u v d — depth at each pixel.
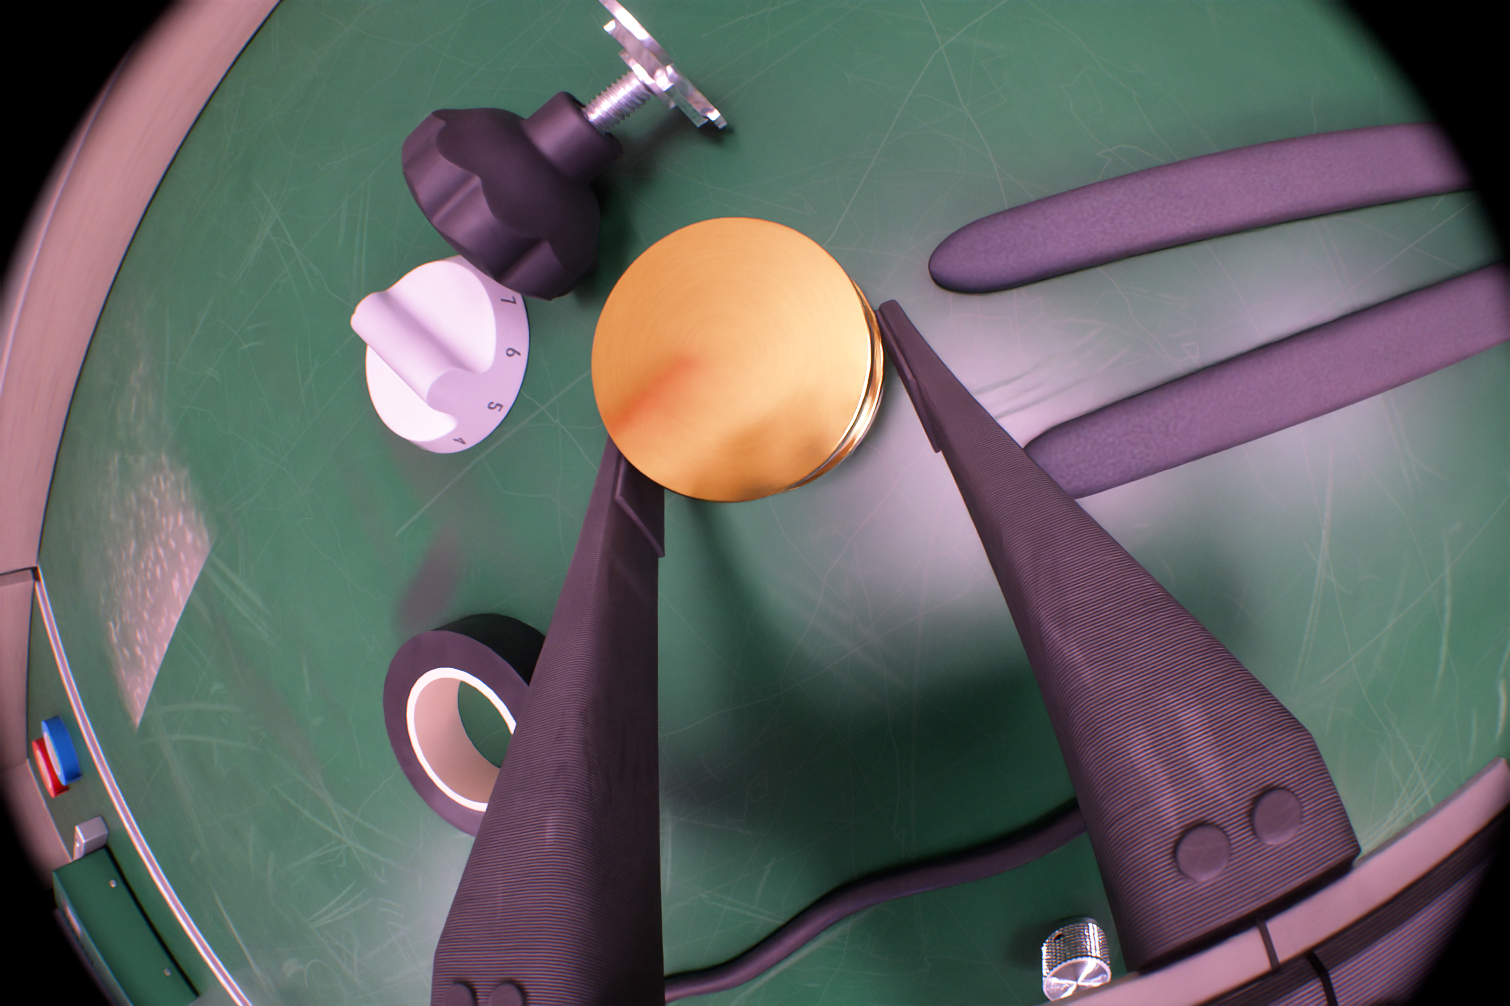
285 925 0.237
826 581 0.145
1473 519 0.098
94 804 0.330
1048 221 0.114
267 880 0.234
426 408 0.157
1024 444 0.130
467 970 0.059
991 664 0.137
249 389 0.192
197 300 0.200
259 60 0.182
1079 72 0.114
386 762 0.191
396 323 0.145
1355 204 0.093
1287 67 0.097
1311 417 0.103
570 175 0.119
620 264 0.148
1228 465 0.118
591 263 0.134
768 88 0.134
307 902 0.224
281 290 0.183
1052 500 0.072
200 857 0.258
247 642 0.207
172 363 0.209
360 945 0.217
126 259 0.223
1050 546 0.068
